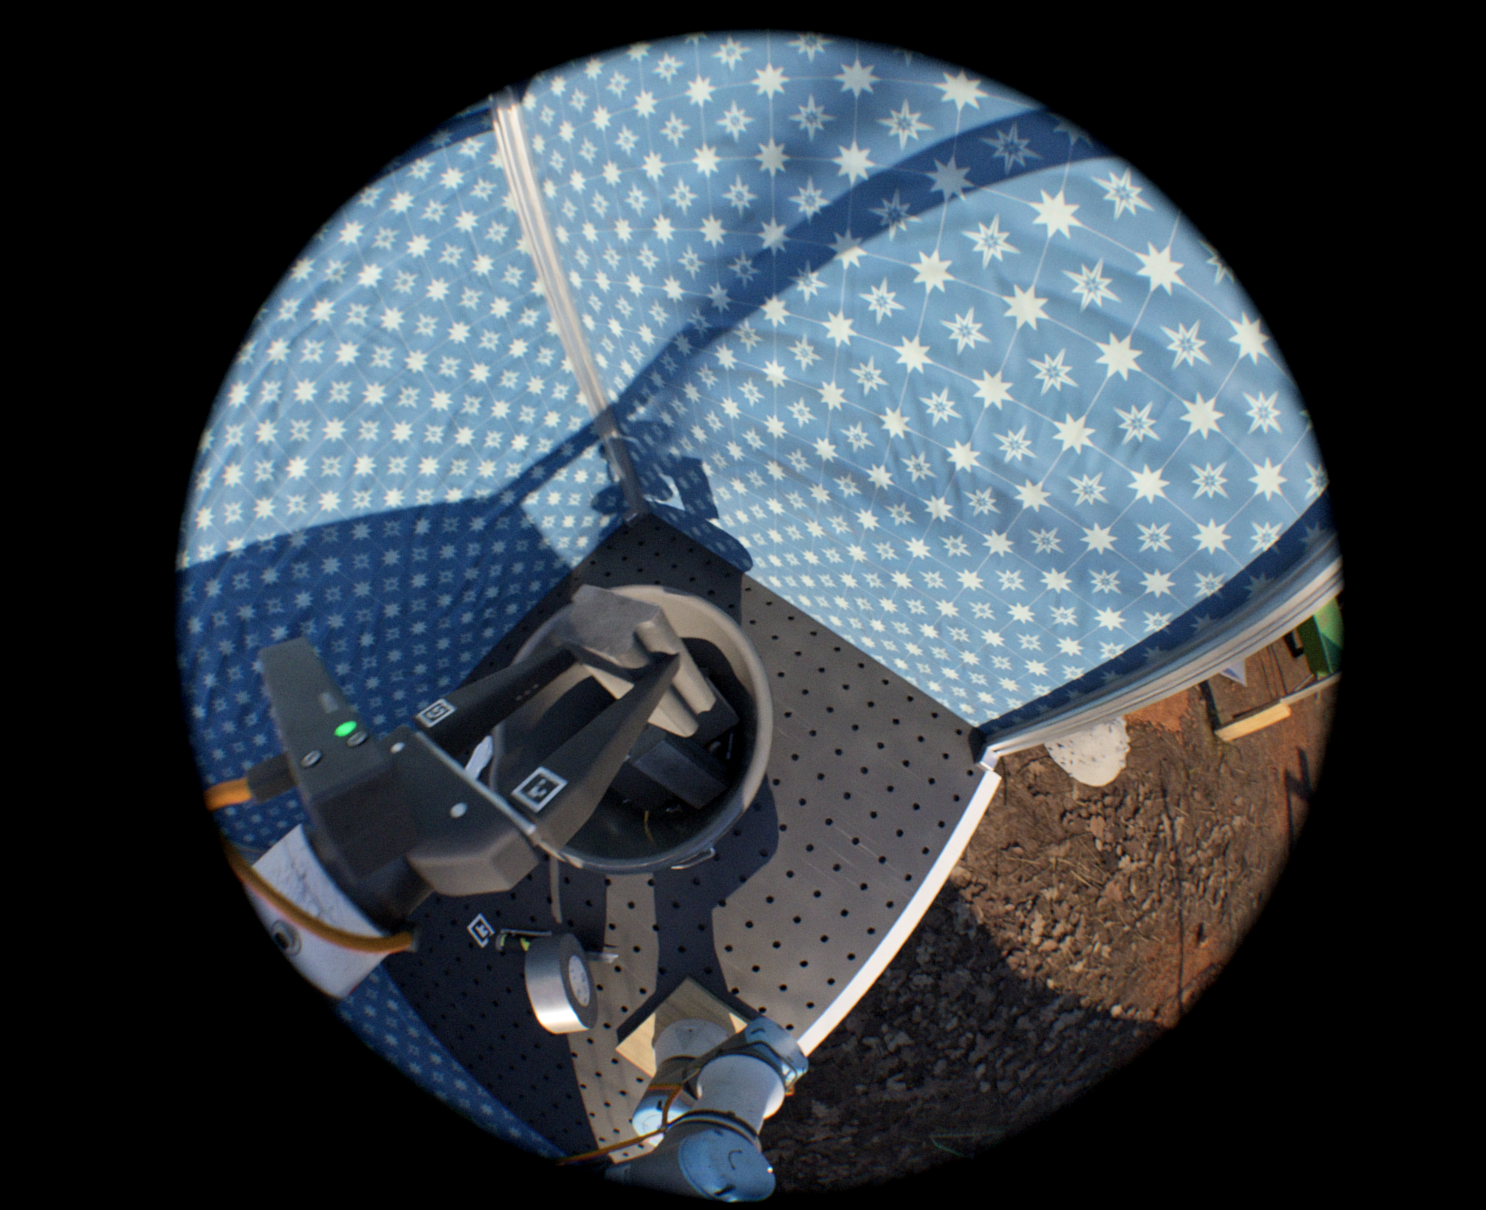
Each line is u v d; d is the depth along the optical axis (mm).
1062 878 1149
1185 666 233
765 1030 307
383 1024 274
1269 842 908
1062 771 1351
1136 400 170
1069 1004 869
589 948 480
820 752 624
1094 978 905
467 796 125
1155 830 1162
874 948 477
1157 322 125
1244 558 163
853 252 221
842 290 252
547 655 232
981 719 596
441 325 338
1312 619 957
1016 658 436
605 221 301
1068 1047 755
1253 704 1334
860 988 449
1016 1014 905
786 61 101
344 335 240
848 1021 978
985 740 615
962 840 547
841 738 633
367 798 63
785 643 715
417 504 453
